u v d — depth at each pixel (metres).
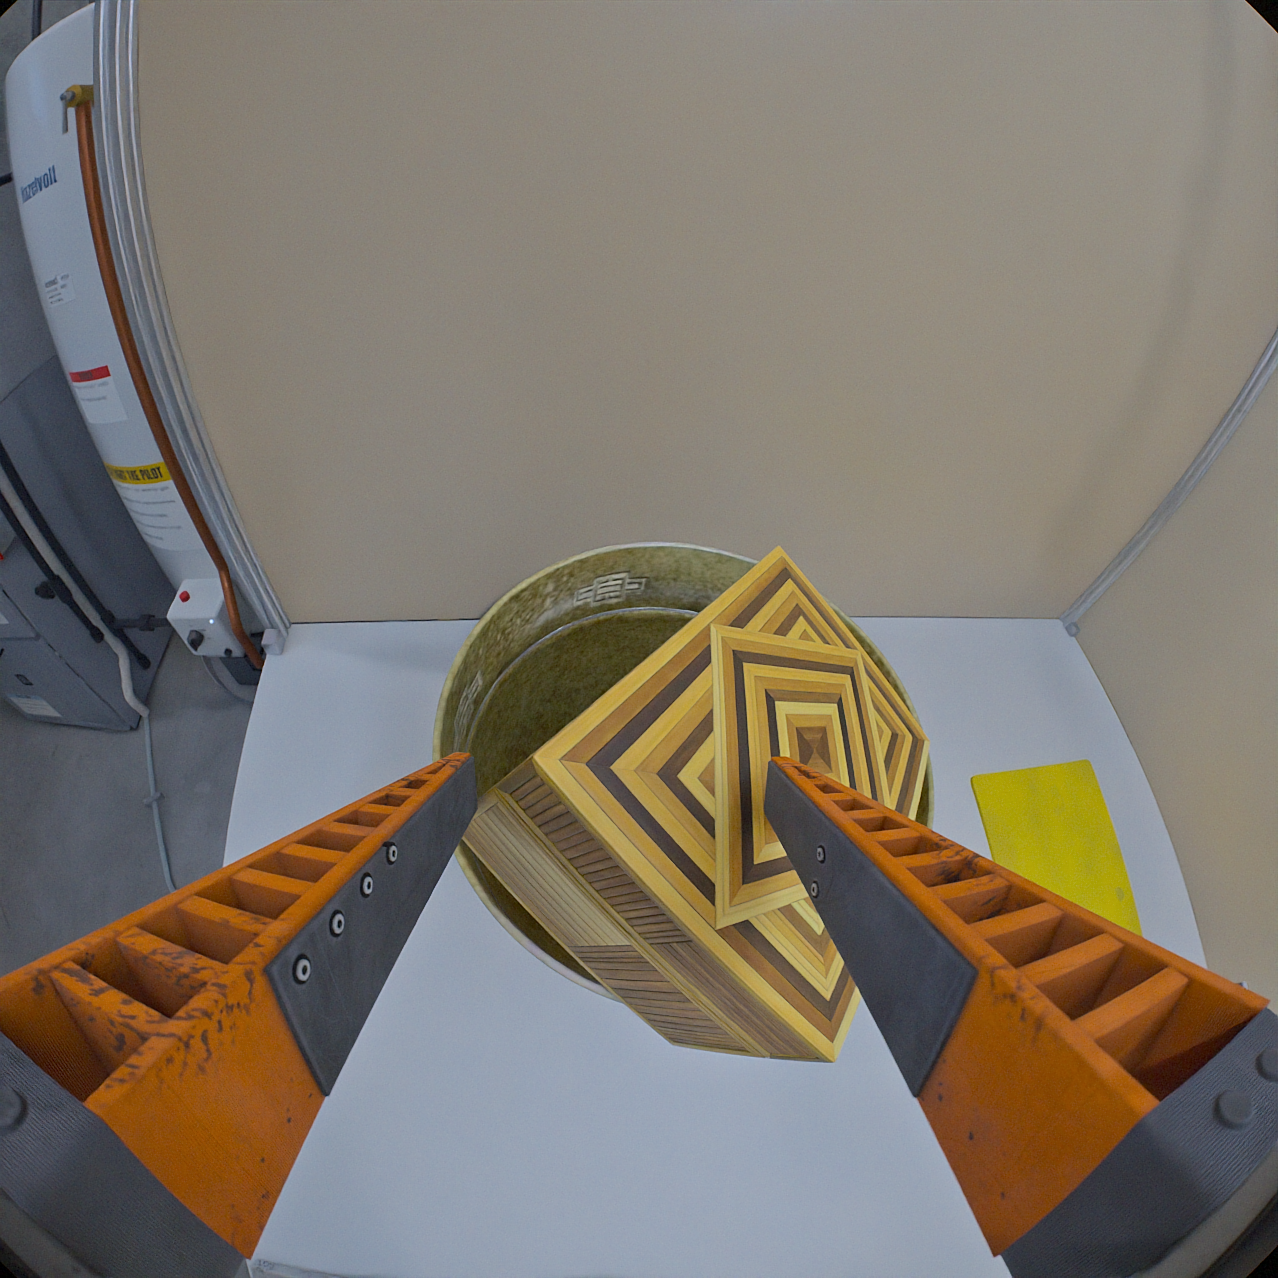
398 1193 0.193
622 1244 0.193
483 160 0.190
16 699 0.750
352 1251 0.149
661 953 0.115
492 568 0.445
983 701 0.541
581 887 0.120
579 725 0.114
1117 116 0.121
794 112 0.178
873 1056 0.298
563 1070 0.277
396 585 0.442
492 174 0.198
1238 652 0.367
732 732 0.139
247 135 0.135
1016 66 0.121
